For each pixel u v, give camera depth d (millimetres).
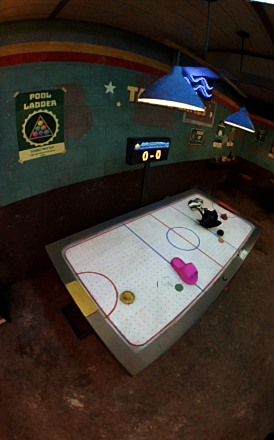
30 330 1317
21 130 1018
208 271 1261
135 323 901
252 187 4406
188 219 1808
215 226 1596
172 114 1948
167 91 498
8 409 503
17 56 580
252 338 1399
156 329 878
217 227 1747
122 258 1300
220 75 667
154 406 881
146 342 809
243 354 1256
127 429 659
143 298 1044
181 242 1507
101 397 922
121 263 1260
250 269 2281
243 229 1772
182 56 1275
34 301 1598
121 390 1005
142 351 747
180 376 1136
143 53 1166
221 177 4223
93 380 1053
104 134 1558
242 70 939
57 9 339
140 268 1240
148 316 945
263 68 771
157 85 518
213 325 1587
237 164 4523
